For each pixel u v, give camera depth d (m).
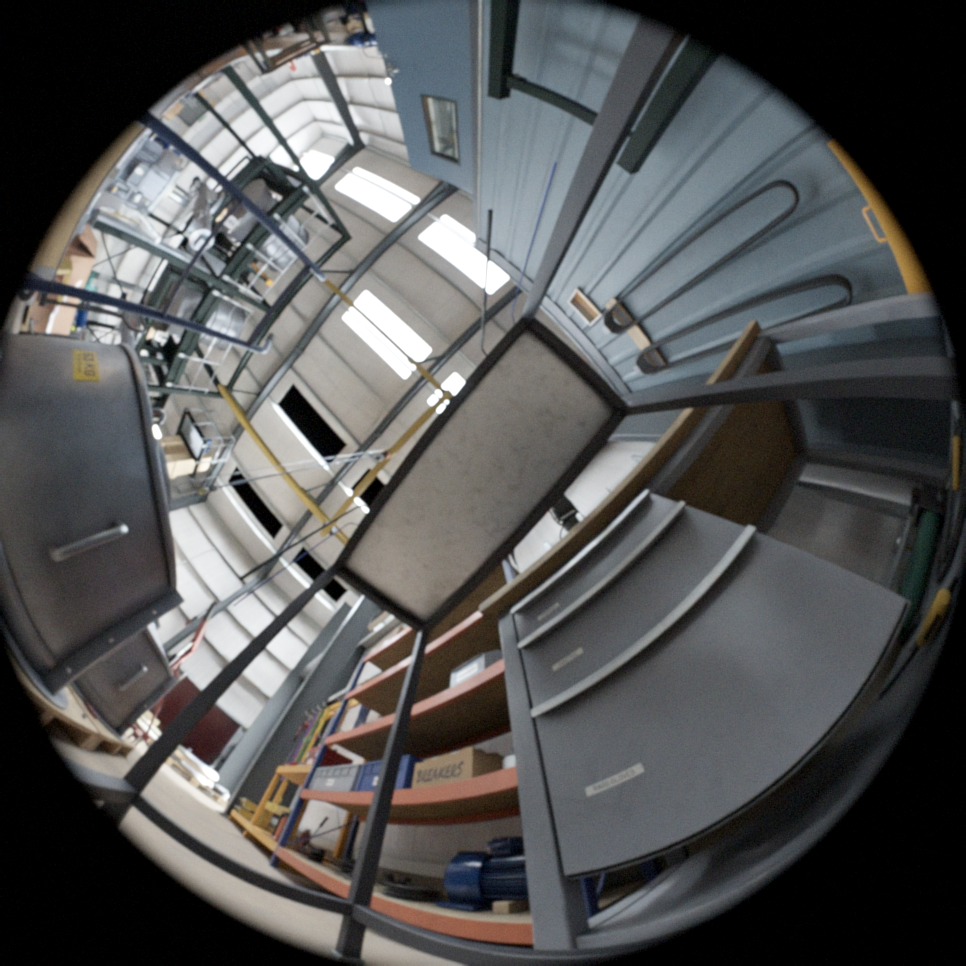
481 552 0.648
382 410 7.191
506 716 0.853
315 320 5.997
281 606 7.294
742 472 0.563
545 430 0.586
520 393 0.570
